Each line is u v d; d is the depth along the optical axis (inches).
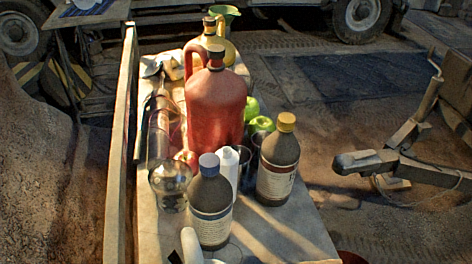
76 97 85.81
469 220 63.93
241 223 27.16
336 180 73.88
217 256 24.62
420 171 50.89
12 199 38.18
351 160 50.60
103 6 73.40
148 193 29.32
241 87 28.43
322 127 89.31
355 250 59.25
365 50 131.81
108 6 73.27
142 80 44.83
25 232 37.98
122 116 28.72
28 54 107.16
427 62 127.82
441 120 94.44
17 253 35.53
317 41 136.36
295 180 31.17
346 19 127.02
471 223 63.26
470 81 58.94
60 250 42.23
